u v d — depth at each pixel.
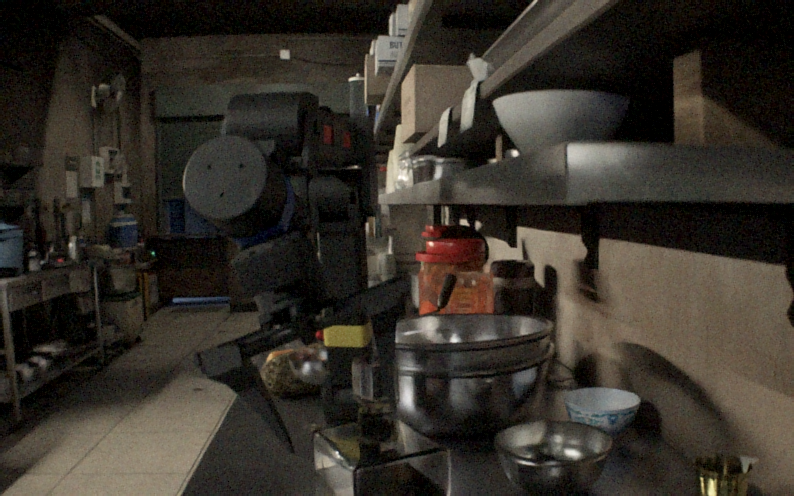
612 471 0.889
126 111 7.269
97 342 4.755
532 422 0.908
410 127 1.161
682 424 0.955
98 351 4.762
